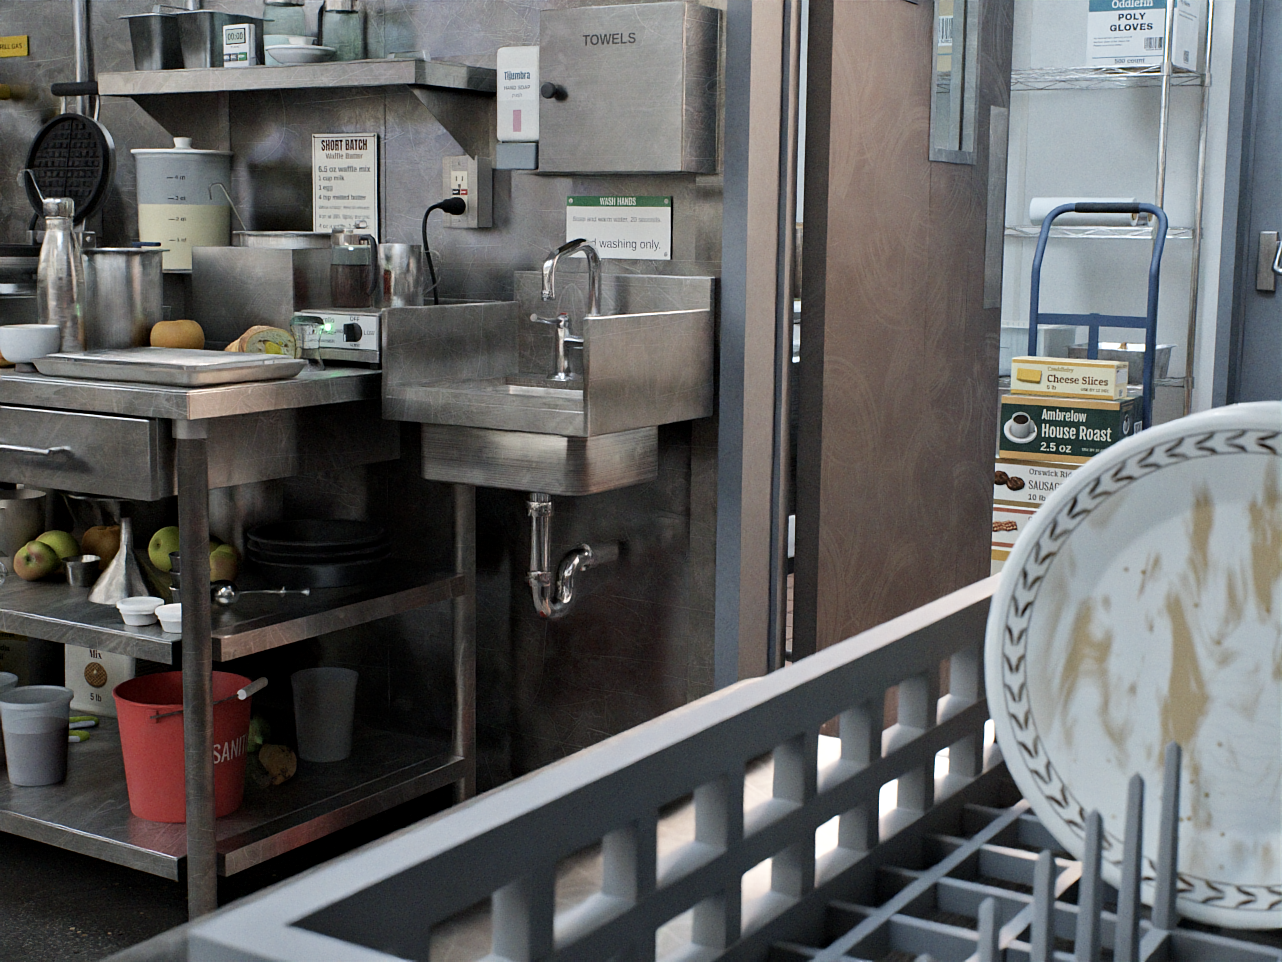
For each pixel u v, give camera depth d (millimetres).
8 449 2550
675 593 2918
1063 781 642
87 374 2547
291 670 3397
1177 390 5587
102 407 2497
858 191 2985
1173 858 610
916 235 3230
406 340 2740
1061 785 642
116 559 2782
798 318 5498
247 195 3316
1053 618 652
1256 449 626
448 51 3034
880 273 3098
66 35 3522
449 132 2913
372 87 3130
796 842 609
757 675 2926
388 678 3270
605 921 507
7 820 2755
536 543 2763
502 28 2970
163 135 3413
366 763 3016
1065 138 5683
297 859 3121
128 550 2788
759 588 2906
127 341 2830
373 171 3144
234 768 2744
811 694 609
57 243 2705
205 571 2498
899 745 682
